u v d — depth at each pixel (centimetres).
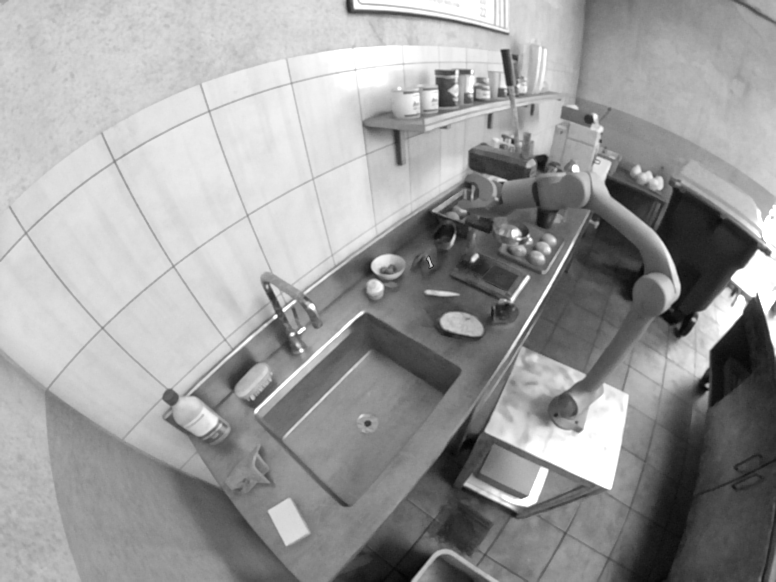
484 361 79.0
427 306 92.6
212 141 43.8
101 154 28.4
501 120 123.8
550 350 178.9
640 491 118.4
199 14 24.8
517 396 78.0
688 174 118.3
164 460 68.5
